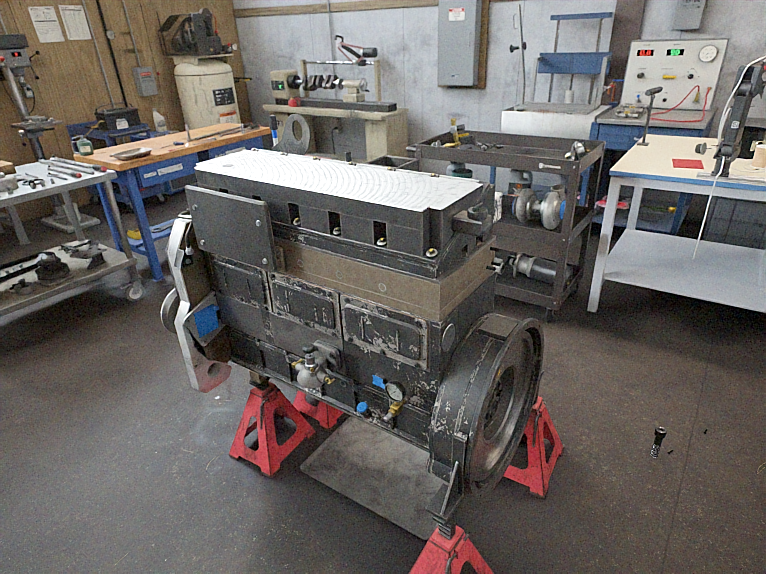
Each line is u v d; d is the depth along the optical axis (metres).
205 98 5.461
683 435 2.133
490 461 1.611
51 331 3.085
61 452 2.196
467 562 1.677
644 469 1.984
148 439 2.239
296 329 1.660
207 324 1.870
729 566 1.638
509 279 3.148
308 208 1.395
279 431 2.246
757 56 3.590
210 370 2.016
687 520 1.785
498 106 4.769
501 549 1.712
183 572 1.690
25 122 4.309
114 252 3.365
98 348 2.898
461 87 4.867
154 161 3.361
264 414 2.001
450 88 4.970
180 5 5.608
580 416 2.253
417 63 5.063
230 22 6.158
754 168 2.511
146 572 1.697
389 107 4.974
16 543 1.819
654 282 2.827
